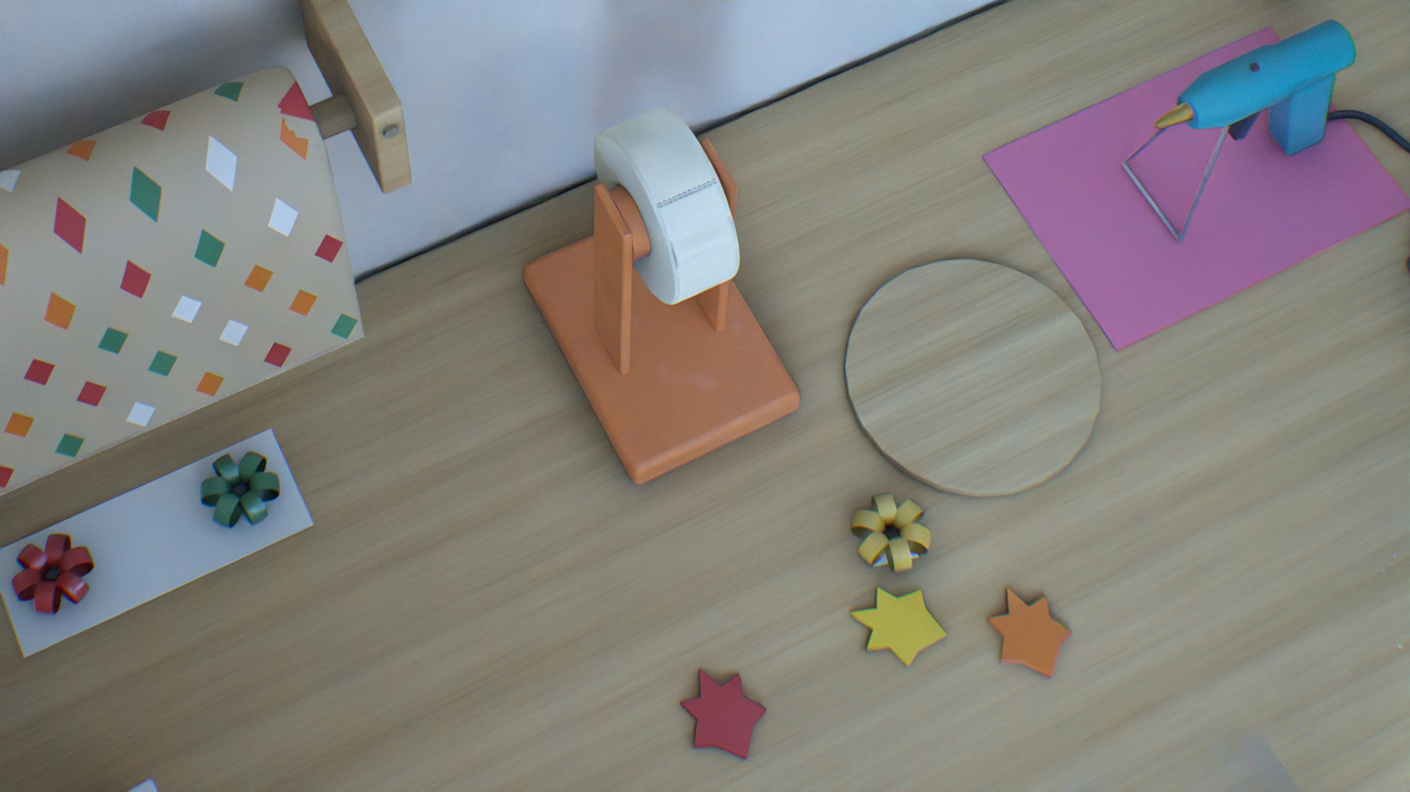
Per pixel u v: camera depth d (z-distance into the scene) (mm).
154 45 1136
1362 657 1259
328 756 1225
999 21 1502
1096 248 1403
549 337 1369
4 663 1254
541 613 1271
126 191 1066
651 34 1347
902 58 1485
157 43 1136
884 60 1484
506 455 1325
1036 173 1434
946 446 1323
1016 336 1364
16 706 1240
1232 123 1345
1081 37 1495
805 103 1465
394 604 1274
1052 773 1222
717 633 1265
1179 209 1419
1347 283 1392
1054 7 1509
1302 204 1422
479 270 1395
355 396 1346
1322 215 1417
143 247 1070
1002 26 1500
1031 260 1400
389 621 1268
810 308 1381
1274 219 1416
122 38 1120
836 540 1296
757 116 1459
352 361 1359
